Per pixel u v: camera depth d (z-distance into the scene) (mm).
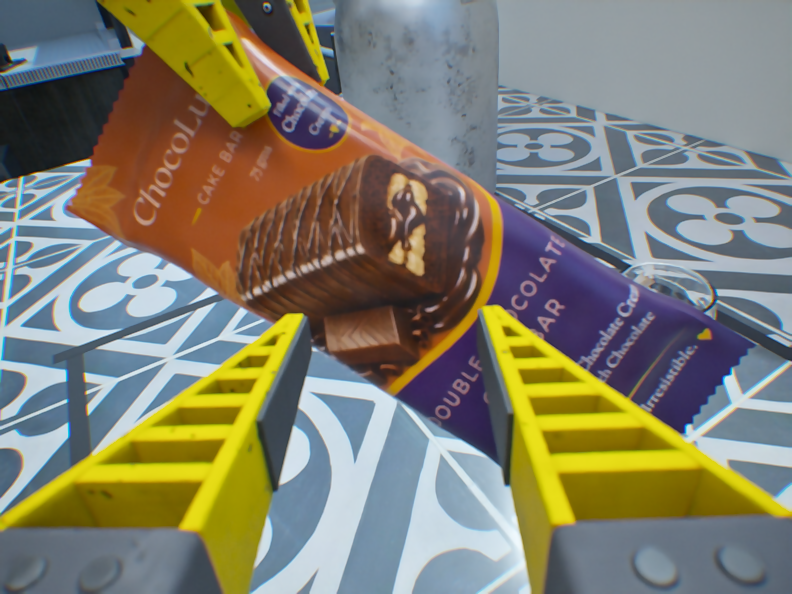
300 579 257
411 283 139
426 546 264
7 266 565
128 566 56
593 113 784
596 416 76
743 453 288
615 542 56
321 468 310
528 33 851
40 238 616
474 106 483
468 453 308
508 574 249
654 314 137
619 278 140
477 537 265
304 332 116
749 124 605
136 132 149
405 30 431
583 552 55
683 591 50
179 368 397
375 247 139
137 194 146
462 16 434
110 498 71
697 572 52
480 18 446
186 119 139
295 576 258
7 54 1794
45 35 2447
